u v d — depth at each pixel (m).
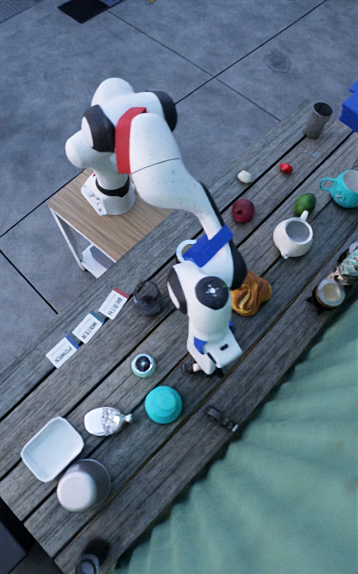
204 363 0.874
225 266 0.770
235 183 1.256
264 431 0.800
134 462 0.944
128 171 0.723
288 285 1.130
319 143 1.337
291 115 1.383
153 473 0.935
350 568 0.252
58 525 0.882
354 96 1.658
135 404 0.996
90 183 1.318
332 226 1.210
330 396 0.594
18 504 0.895
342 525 0.316
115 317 1.080
